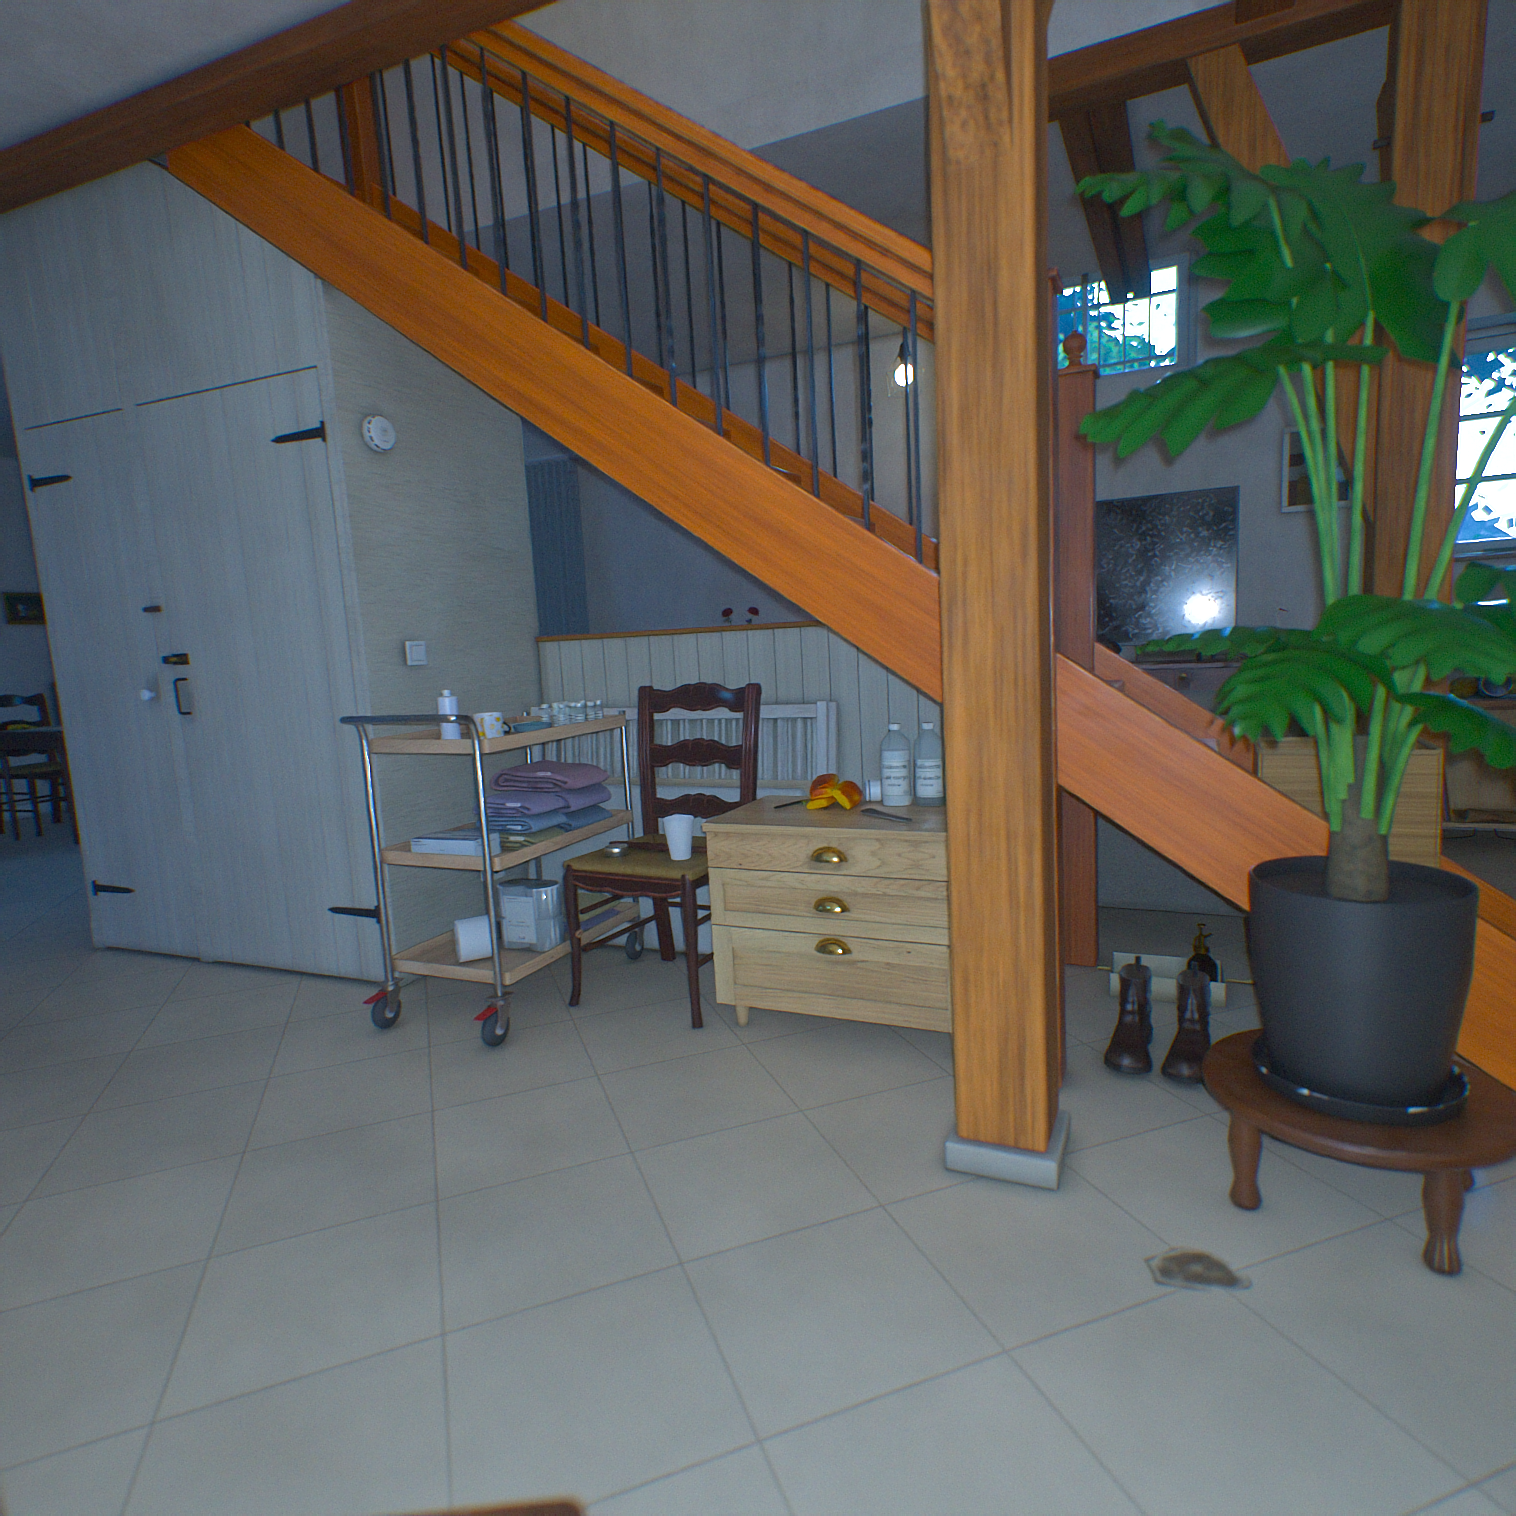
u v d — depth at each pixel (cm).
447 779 334.6
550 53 243.4
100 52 259.5
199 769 341.7
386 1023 281.0
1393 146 250.9
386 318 277.9
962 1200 183.0
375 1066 256.9
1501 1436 128.2
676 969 318.2
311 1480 130.4
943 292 171.3
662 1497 124.3
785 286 449.6
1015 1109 187.2
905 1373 142.1
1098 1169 191.0
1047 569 182.7
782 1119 216.6
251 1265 176.4
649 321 488.1
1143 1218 175.2
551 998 298.4
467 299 265.3
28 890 490.4
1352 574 168.5
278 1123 228.9
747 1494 124.0
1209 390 157.2
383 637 308.3
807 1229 176.6
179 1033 288.5
